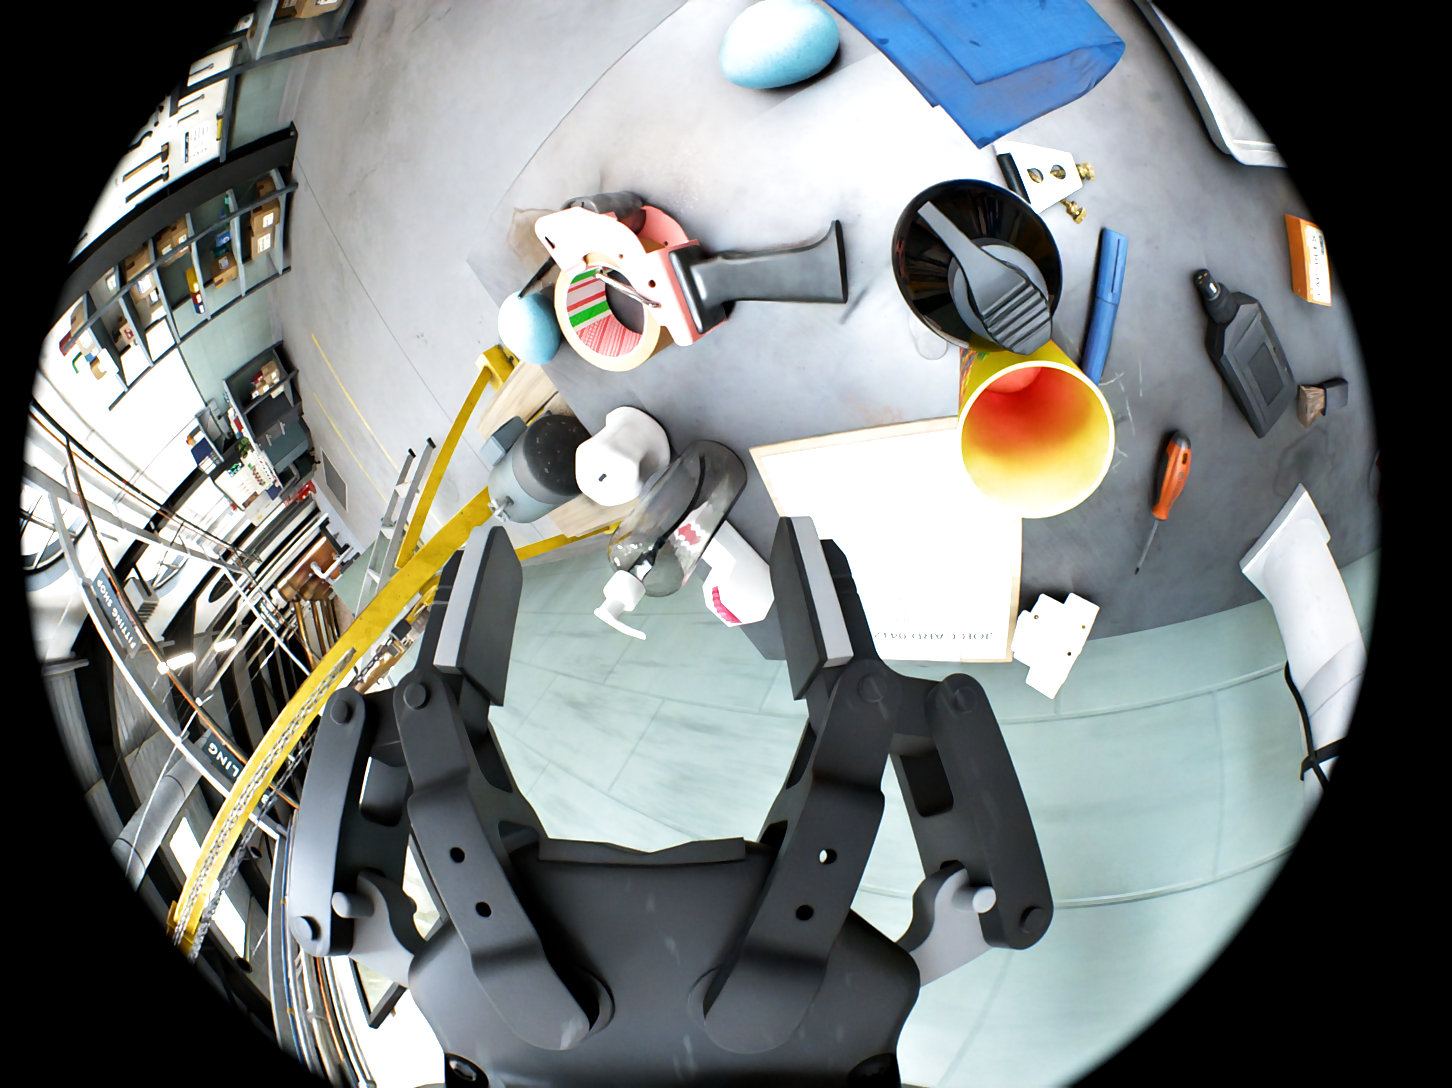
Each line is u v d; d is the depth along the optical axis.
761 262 0.232
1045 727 0.342
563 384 0.442
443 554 1.109
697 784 0.581
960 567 0.352
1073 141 0.108
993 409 0.232
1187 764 0.166
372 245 1.275
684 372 0.366
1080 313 0.179
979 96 0.121
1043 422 0.199
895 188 0.194
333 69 0.569
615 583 0.311
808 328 0.290
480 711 0.074
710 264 0.247
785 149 0.205
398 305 1.466
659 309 0.265
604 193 0.249
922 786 0.069
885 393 0.295
